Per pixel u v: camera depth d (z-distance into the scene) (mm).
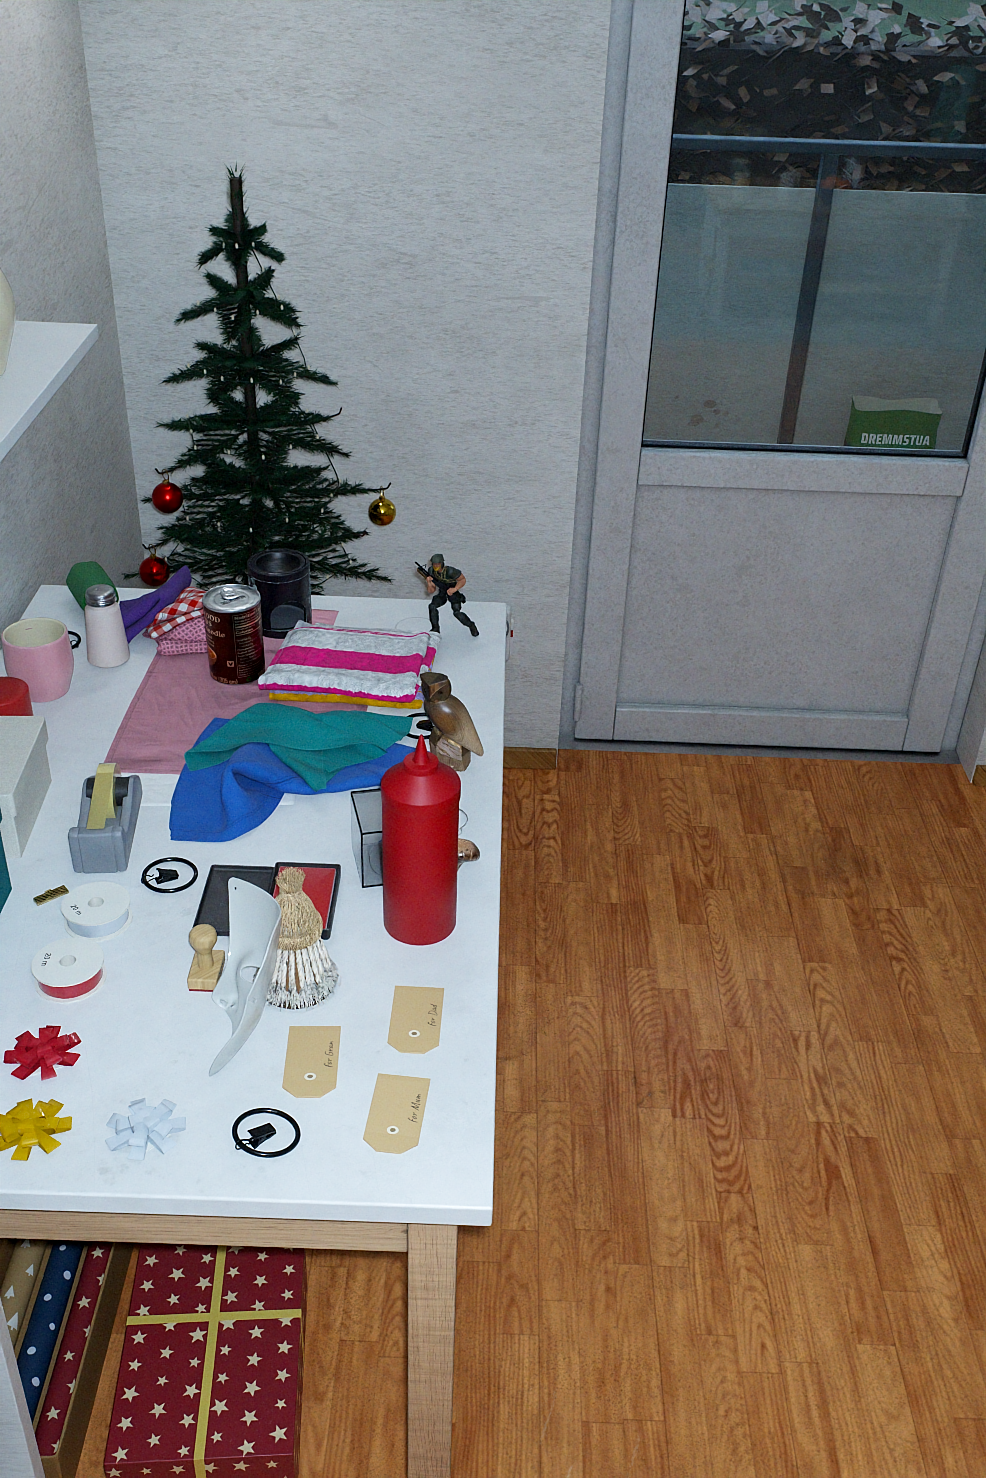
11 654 1801
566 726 3162
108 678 1905
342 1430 1817
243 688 1893
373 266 2493
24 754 1592
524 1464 1788
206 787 1699
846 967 2573
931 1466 1805
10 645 1795
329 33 2291
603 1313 1968
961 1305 1999
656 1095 2302
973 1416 1863
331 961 1427
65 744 1771
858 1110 2291
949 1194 2158
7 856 1578
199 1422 1705
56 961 1409
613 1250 2054
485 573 2821
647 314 2627
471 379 2602
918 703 3084
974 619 2992
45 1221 1288
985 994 2526
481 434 2660
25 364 1678
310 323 2551
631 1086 2317
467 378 2601
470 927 1508
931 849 2875
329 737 1759
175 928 1492
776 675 3083
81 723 1811
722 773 3077
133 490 2716
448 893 1458
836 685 3094
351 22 2282
